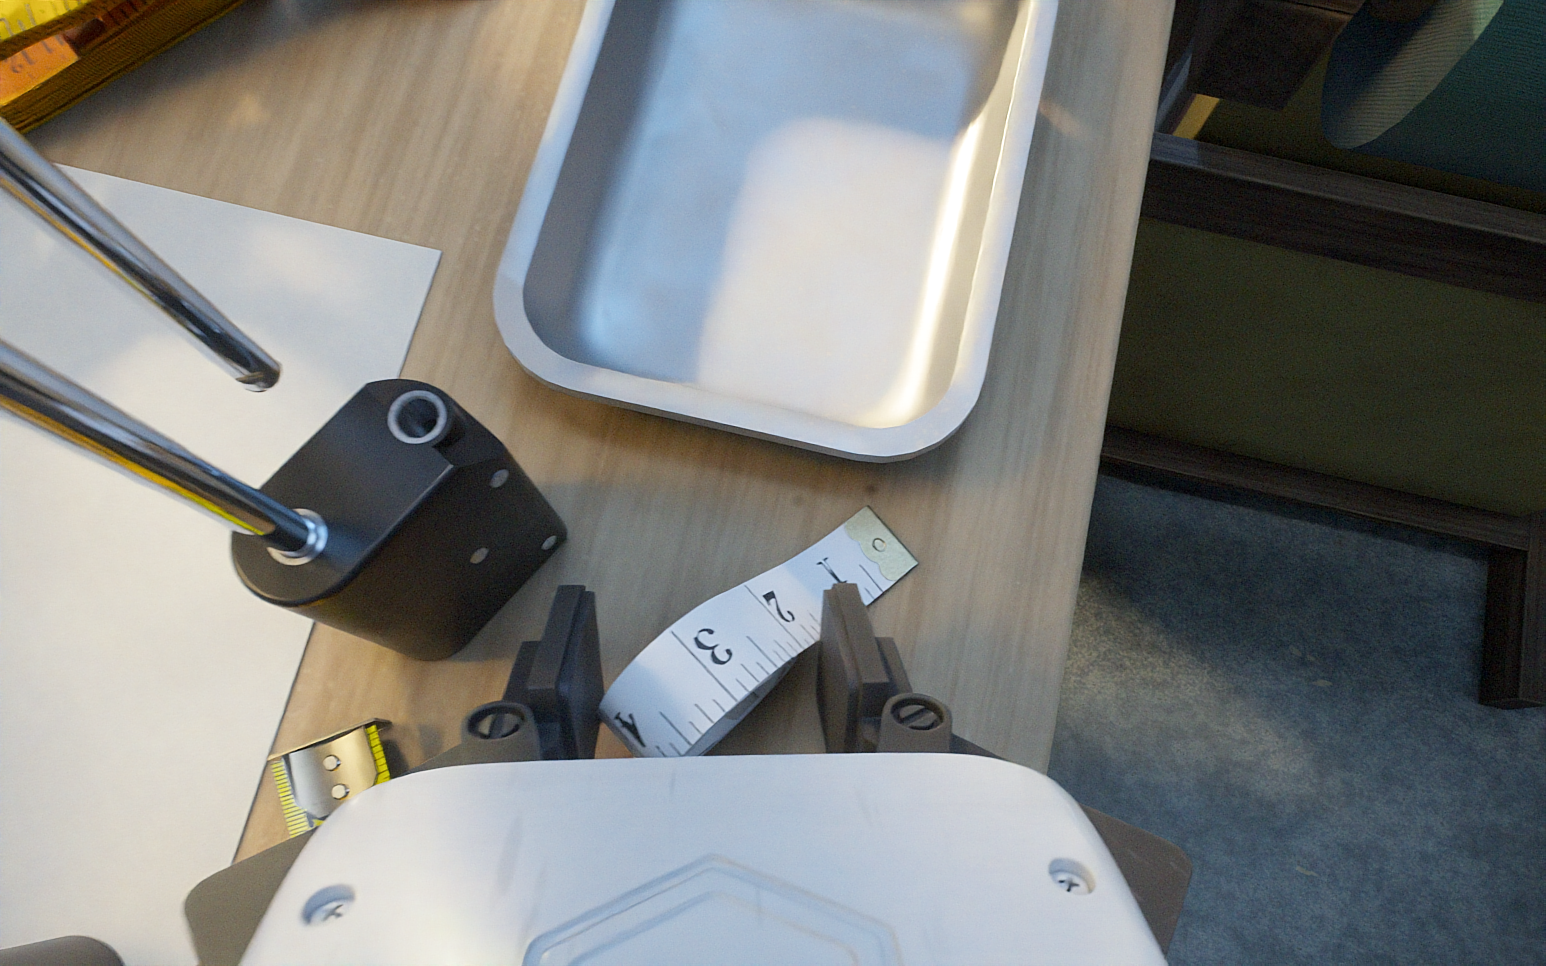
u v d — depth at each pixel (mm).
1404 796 1037
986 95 224
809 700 198
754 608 174
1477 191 613
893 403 210
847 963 80
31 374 85
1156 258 752
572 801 96
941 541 207
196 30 229
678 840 92
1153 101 233
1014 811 99
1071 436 213
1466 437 907
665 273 217
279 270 216
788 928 83
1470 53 296
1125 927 86
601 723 196
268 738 193
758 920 84
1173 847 124
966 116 226
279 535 131
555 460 208
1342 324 780
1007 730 198
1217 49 335
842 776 102
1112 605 1075
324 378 210
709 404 188
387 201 221
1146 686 1056
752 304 215
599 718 176
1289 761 1042
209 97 226
